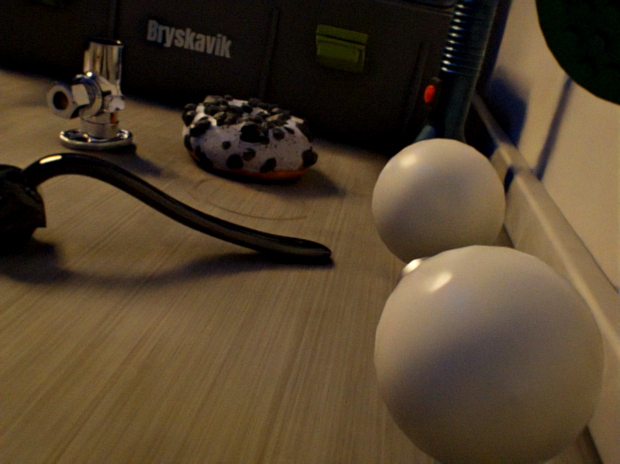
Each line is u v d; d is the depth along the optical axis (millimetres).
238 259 296
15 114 435
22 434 171
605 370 219
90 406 186
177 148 437
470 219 299
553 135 417
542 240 326
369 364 236
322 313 265
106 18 538
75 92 368
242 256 300
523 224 370
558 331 168
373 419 207
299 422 198
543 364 166
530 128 483
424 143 314
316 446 190
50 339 212
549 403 167
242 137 393
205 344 227
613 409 207
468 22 415
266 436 189
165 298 251
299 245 305
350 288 291
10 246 255
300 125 414
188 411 193
